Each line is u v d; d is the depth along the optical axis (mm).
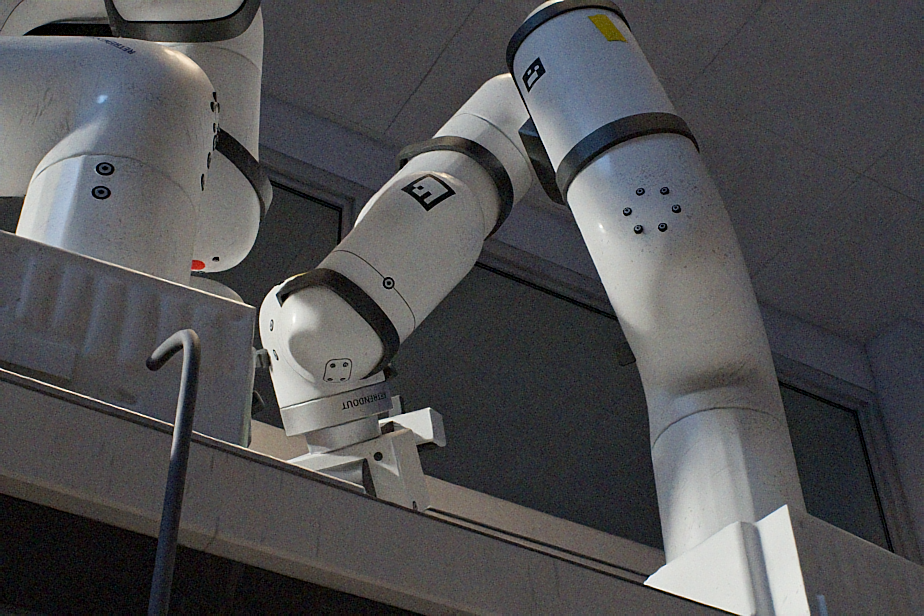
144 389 505
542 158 976
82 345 505
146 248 601
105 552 439
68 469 438
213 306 545
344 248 913
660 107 812
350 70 3460
